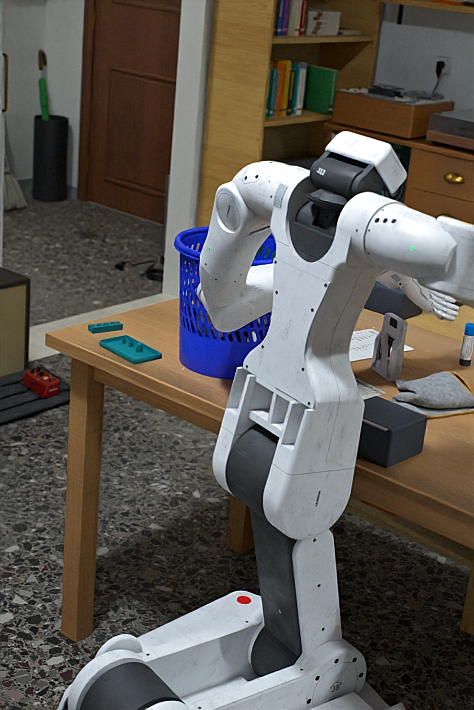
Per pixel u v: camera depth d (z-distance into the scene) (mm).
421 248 1643
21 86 6796
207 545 3283
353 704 2067
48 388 4048
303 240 1834
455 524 1947
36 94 6899
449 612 3068
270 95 4949
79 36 6629
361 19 5325
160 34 6225
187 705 1921
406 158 5224
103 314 5036
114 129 6602
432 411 2307
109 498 3491
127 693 1907
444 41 5143
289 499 1849
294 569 1978
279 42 4784
